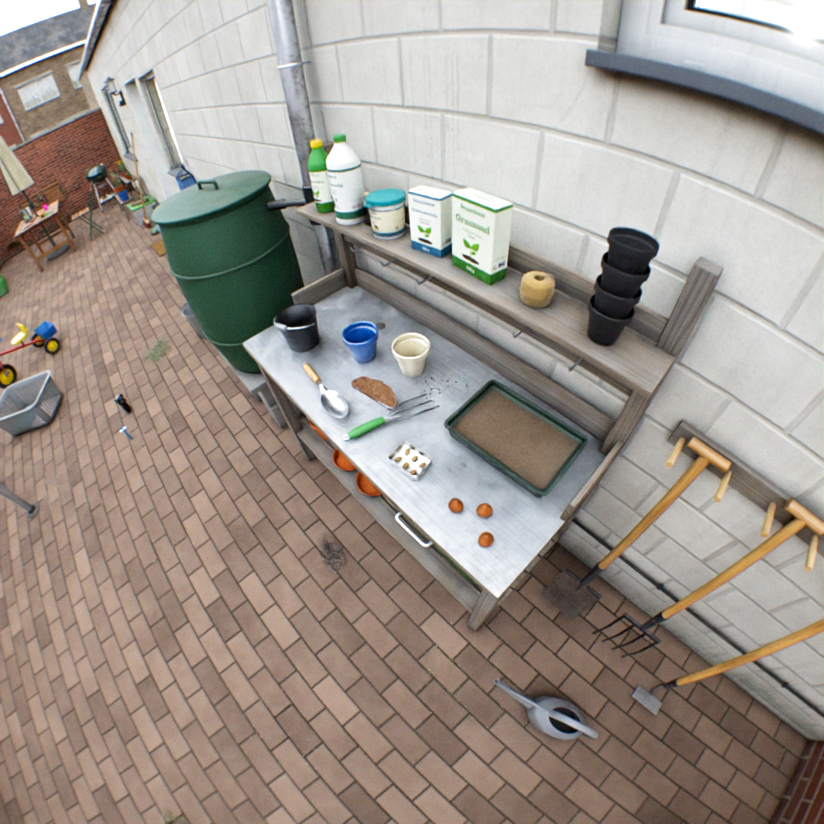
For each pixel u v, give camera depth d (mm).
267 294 1572
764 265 525
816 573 706
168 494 1950
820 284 460
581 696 1282
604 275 620
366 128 1048
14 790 841
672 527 1079
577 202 745
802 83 345
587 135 630
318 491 1952
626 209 673
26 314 3543
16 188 3588
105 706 1210
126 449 2156
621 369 680
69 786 931
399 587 1631
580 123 623
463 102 771
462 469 1029
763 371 628
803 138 360
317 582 1652
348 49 872
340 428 1131
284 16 820
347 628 1517
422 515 950
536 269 852
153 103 2658
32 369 2795
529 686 1331
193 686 1325
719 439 795
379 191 984
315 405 1192
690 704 1188
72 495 1936
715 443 803
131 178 4775
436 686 1356
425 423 1130
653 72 439
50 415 2369
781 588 823
